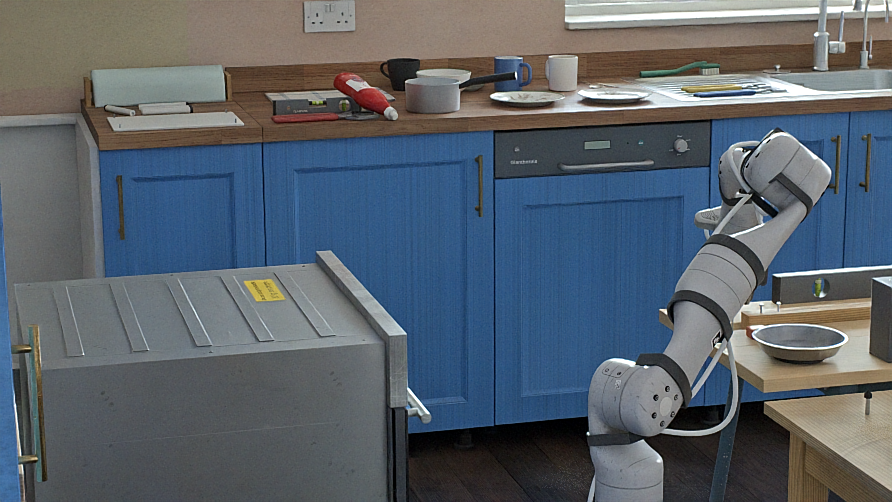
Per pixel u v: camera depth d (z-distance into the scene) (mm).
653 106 4742
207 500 2800
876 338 2903
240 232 4525
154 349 2789
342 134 4523
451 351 4751
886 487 2395
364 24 5125
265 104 4832
